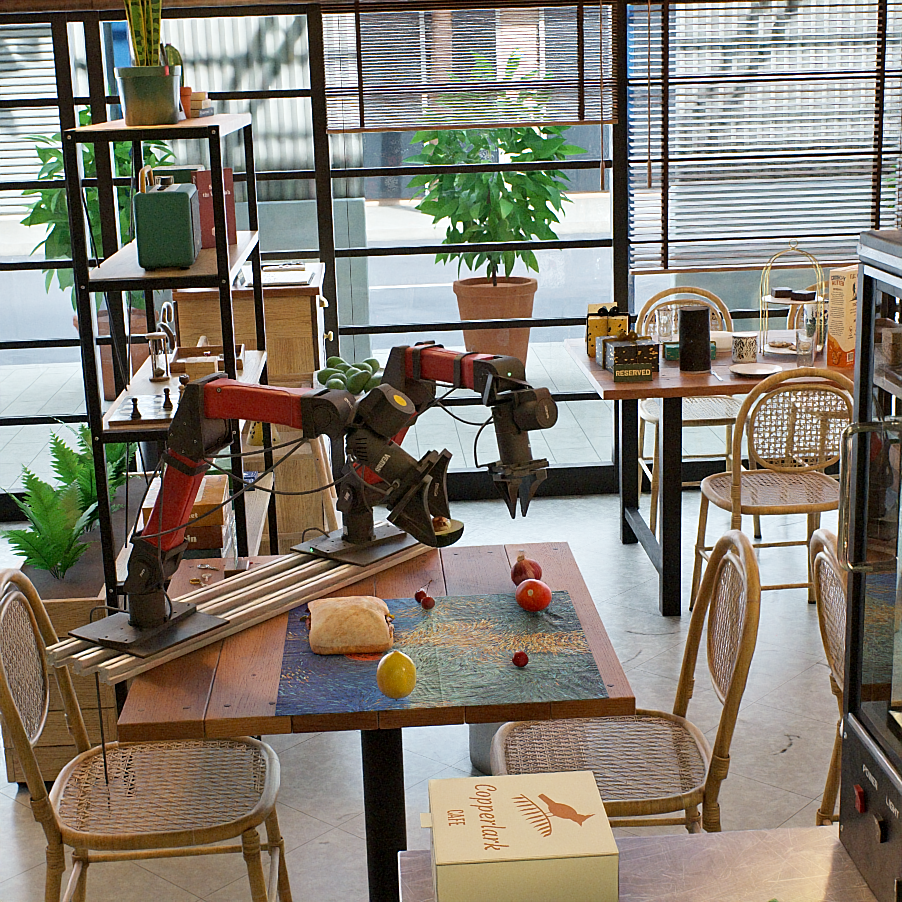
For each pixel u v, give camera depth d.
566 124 5.657
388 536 3.009
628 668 4.350
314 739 3.954
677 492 4.649
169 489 2.473
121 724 2.285
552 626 2.622
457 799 1.499
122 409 3.615
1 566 5.458
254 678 2.442
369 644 2.518
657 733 2.888
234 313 4.976
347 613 2.546
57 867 2.572
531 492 2.637
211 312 4.971
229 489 3.901
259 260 4.337
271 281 5.017
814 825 3.422
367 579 2.900
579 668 2.435
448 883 1.385
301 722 2.300
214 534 3.589
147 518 3.571
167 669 2.491
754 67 8.625
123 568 3.647
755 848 1.568
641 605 4.852
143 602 2.544
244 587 2.840
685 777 2.707
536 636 2.578
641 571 5.177
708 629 2.890
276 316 4.986
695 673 4.298
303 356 5.024
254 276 4.347
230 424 2.481
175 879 3.282
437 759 3.816
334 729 2.306
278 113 8.551
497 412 2.600
